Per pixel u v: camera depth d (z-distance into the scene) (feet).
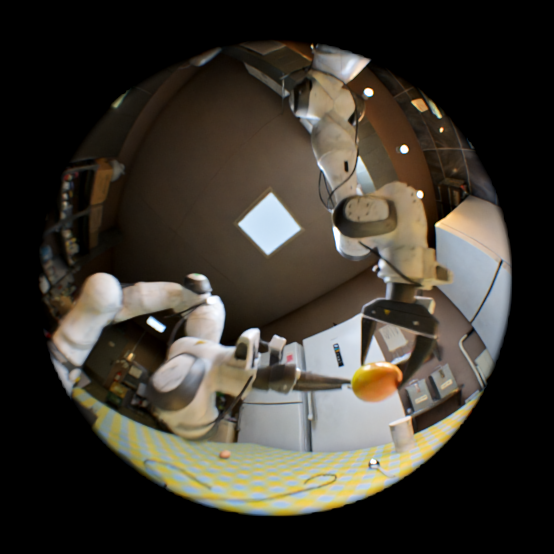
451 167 1.135
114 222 4.807
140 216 4.963
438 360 1.904
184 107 2.266
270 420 2.486
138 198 4.393
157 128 2.574
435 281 0.397
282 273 6.843
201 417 0.414
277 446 1.816
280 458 1.094
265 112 2.824
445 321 2.312
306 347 3.601
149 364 10.916
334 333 3.302
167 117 2.368
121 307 0.859
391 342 3.496
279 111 2.792
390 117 1.473
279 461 0.976
